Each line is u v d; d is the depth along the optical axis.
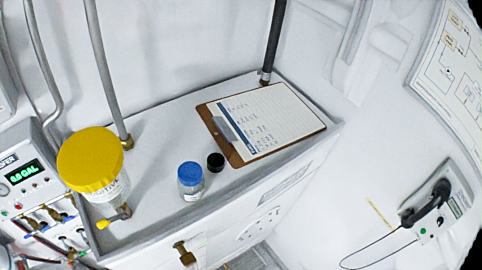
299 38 0.716
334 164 0.793
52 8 0.344
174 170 0.542
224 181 0.534
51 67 0.428
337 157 0.769
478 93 0.261
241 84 0.768
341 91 0.642
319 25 0.628
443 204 0.387
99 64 0.384
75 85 0.500
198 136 0.614
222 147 0.592
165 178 0.526
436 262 0.432
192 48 0.645
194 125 0.637
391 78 0.498
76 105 0.536
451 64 0.321
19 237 0.633
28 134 0.407
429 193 0.430
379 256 0.697
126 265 0.419
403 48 0.427
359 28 0.457
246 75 0.803
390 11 0.417
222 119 0.649
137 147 0.575
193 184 0.439
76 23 0.405
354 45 0.490
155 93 0.677
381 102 0.551
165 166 0.547
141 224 0.447
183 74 0.691
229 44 0.713
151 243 0.414
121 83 0.584
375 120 0.588
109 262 0.373
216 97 0.717
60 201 0.687
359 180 0.710
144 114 0.650
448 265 0.342
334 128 0.629
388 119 0.548
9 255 0.514
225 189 0.520
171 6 0.518
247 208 0.598
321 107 0.755
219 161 0.536
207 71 0.739
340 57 0.542
